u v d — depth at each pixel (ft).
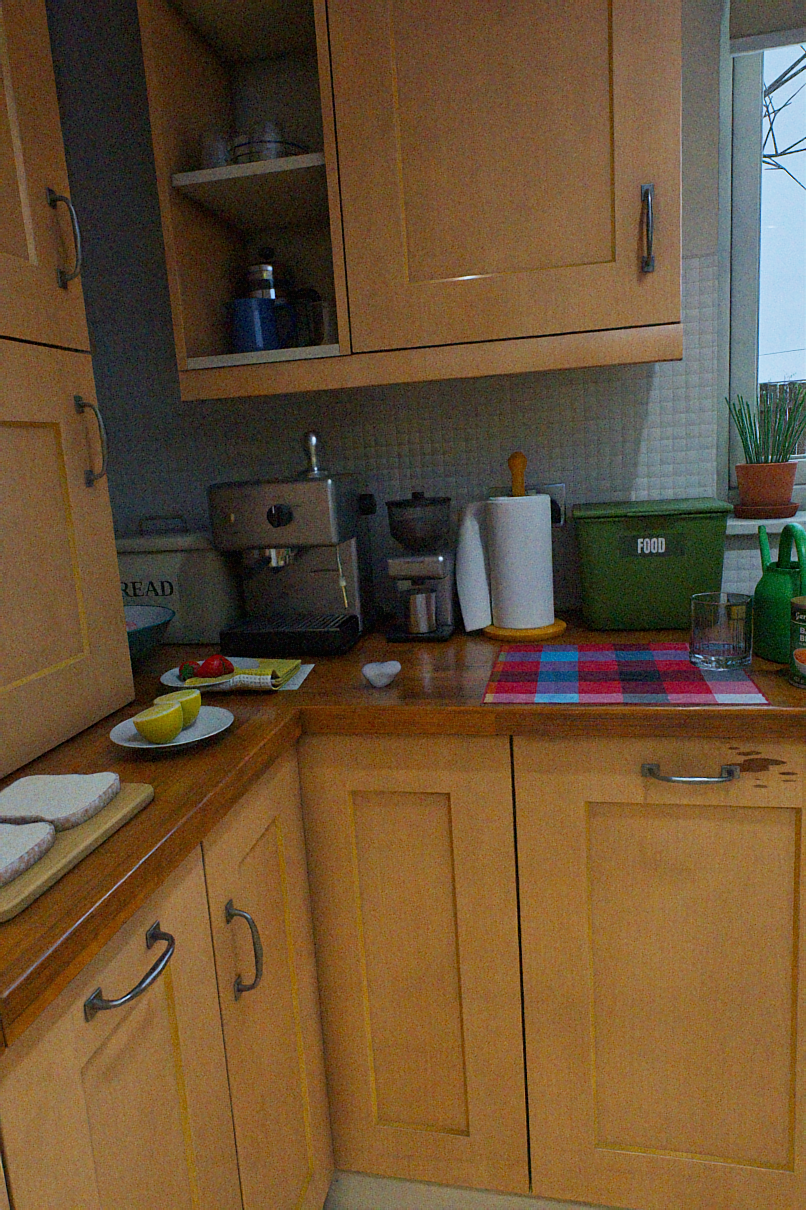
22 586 3.126
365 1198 4.293
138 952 2.372
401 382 4.192
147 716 3.102
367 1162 4.092
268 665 4.158
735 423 5.100
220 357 4.354
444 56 3.870
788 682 3.509
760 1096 3.610
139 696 3.955
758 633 3.913
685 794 3.400
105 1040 2.241
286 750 3.599
